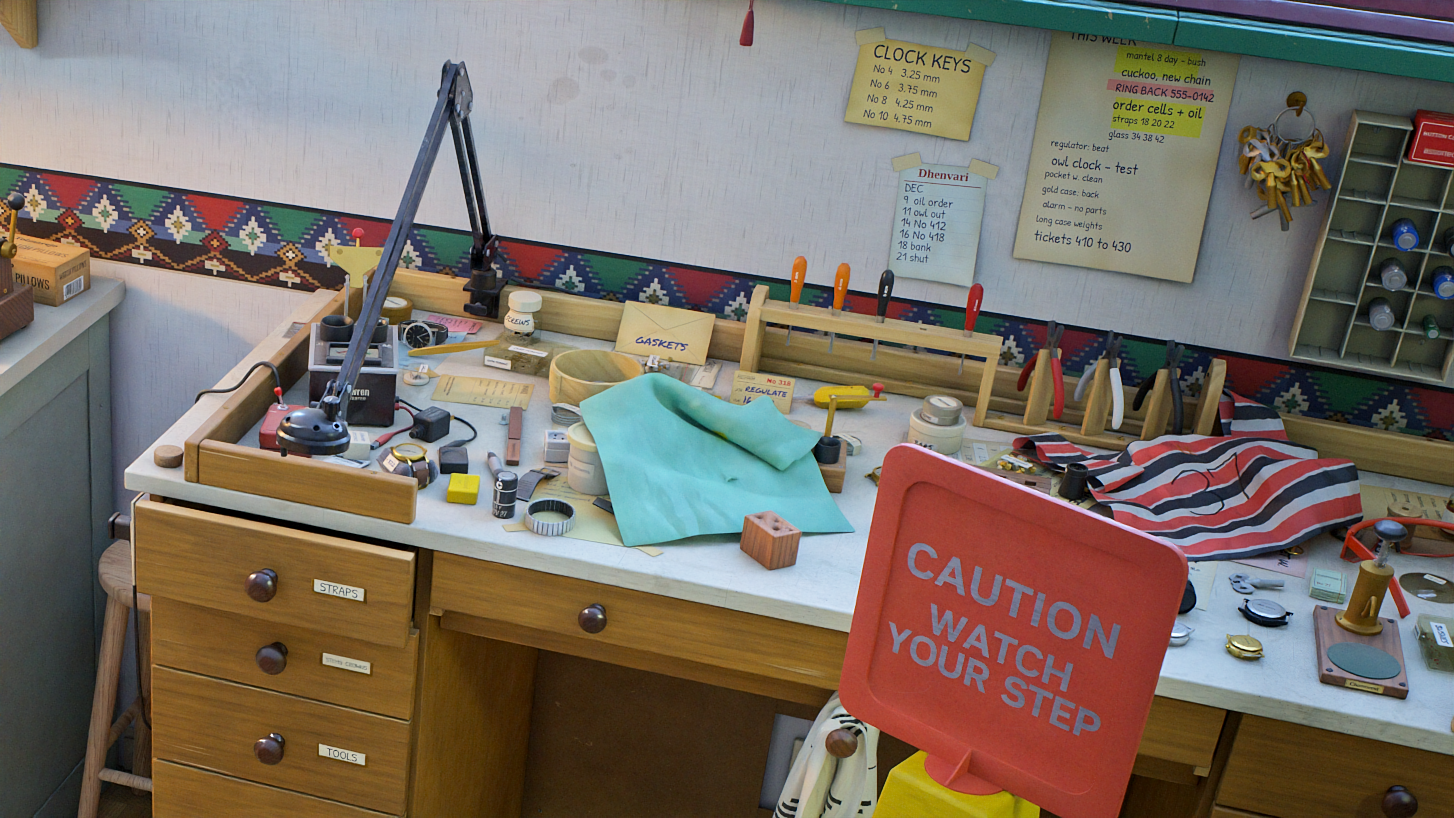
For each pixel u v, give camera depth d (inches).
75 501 120.55
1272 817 81.82
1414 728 77.36
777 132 100.70
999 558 61.51
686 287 106.41
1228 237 95.15
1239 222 94.64
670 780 120.93
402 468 91.87
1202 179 94.24
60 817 128.39
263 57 108.74
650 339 106.27
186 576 93.82
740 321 106.24
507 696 114.11
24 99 115.22
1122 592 58.82
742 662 87.27
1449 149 87.91
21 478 113.09
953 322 102.10
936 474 61.99
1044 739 62.56
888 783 65.42
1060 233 97.85
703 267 105.54
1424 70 85.94
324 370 96.68
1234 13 88.41
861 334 99.86
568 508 90.38
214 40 109.28
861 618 66.01
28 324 112.22
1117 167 95.45
